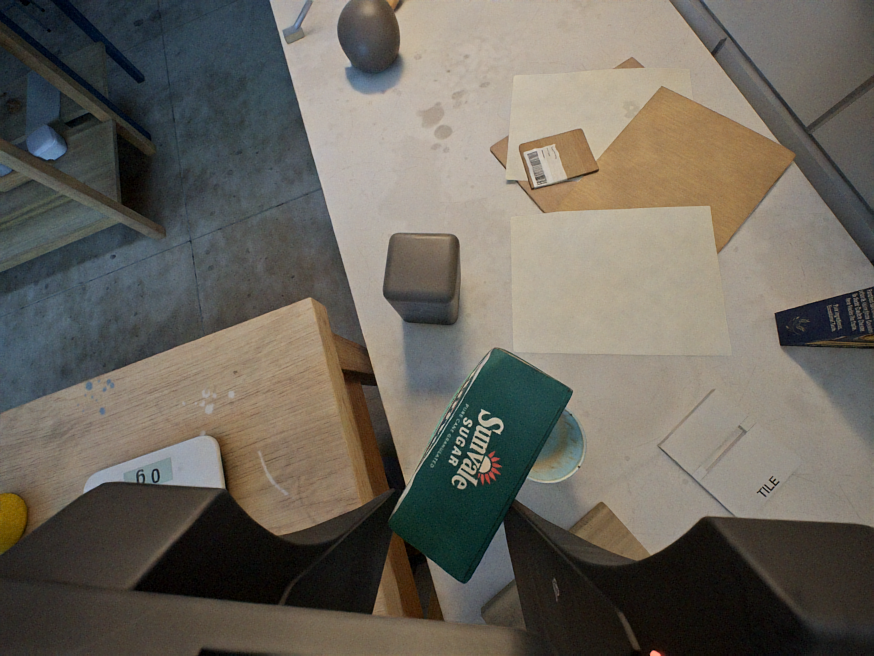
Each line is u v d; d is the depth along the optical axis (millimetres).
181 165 1618
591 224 404
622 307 384
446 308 321
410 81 507
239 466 308
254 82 1672
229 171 1562
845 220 377
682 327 369
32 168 1051
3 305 1587
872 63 316
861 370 335
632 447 351
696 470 332
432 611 550
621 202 406
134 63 1850
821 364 342
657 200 399
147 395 339
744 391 347
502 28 504
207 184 1565
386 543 116
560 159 430
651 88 438
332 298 1330
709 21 444
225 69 1726
